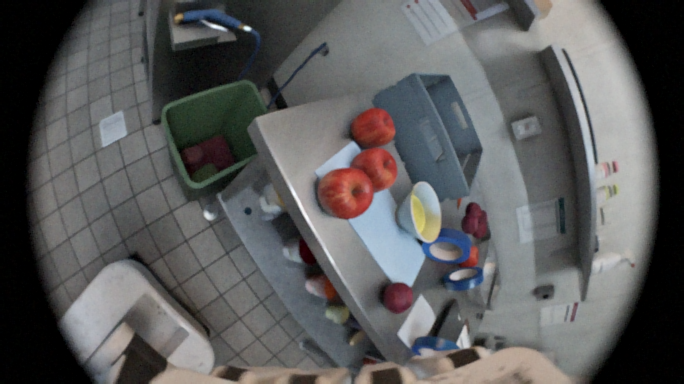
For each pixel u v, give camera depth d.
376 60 0.870
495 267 0.772
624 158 0.311
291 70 1.190
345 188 0.297
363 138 0.403
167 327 0.548
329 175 0.320
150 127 0.832
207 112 0.792
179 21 0.372
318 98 1.163
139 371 0.197
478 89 0.667
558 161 0.546
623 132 0.290
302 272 0.833
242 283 1.014
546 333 0.733
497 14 0.471
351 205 0.299
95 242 0.528
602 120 0.351
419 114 0.448
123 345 0.223
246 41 0.747
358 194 0.318
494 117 0.672
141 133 0.793
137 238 0.704
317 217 0.339
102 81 0.598
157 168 0.842
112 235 0.608
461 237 0.426
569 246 0.583
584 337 0.520
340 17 0.855
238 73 0.968
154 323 0.515
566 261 0.604
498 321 0.970
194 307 0.807
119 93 0.691
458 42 0.626
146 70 0.678
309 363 1.094
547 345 0.733
